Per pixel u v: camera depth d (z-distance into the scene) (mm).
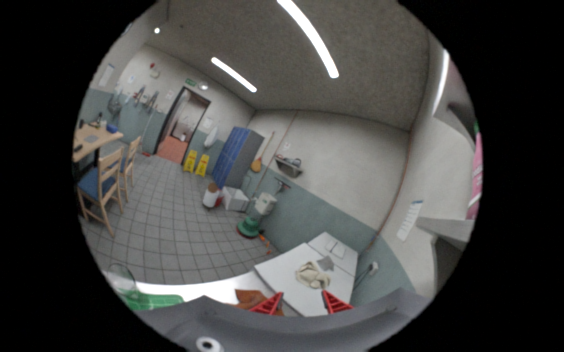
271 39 841
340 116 1765
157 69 1147
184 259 711
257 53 1163
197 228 1276
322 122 1974
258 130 3208
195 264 747
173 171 2168
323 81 1265
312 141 2000
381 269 356
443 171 162
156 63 1015
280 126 2665
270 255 1520
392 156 1082
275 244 1804
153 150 1988
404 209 554
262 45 979
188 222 1258
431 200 225
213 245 1174
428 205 240
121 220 365
